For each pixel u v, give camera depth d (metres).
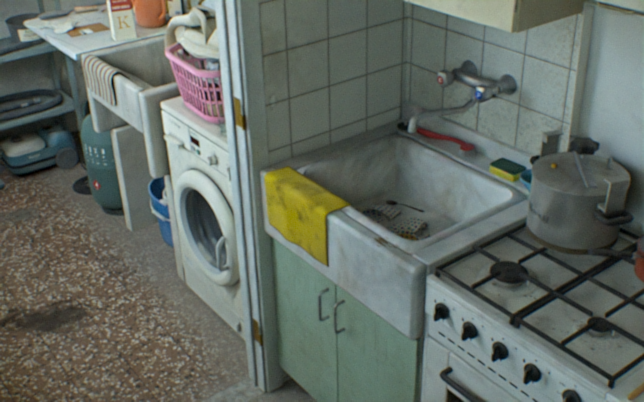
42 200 4.015
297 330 2.527
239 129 2.284
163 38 3.463
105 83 3.114
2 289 3.349
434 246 1.955
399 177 2.556
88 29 3.589
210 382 2.817
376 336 2.144
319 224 2.141
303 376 2.599
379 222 2.379
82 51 3.334
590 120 1.993
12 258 3.555
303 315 2.459
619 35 1.841
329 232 2.126
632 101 1.875
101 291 3.316
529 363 1.665
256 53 2.175
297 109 2.359
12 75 4.221
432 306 1.894
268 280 2.543
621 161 1.960
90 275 3.421
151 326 3.103
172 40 2.886
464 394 1.835
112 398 2.760
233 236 2.695
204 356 2.939
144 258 3.525
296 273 2.407
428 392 2.028
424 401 2.057
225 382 2.815
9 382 2.846
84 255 3.560
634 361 1.568
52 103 4.127
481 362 1.815
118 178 3.723
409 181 2.521
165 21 3.621
